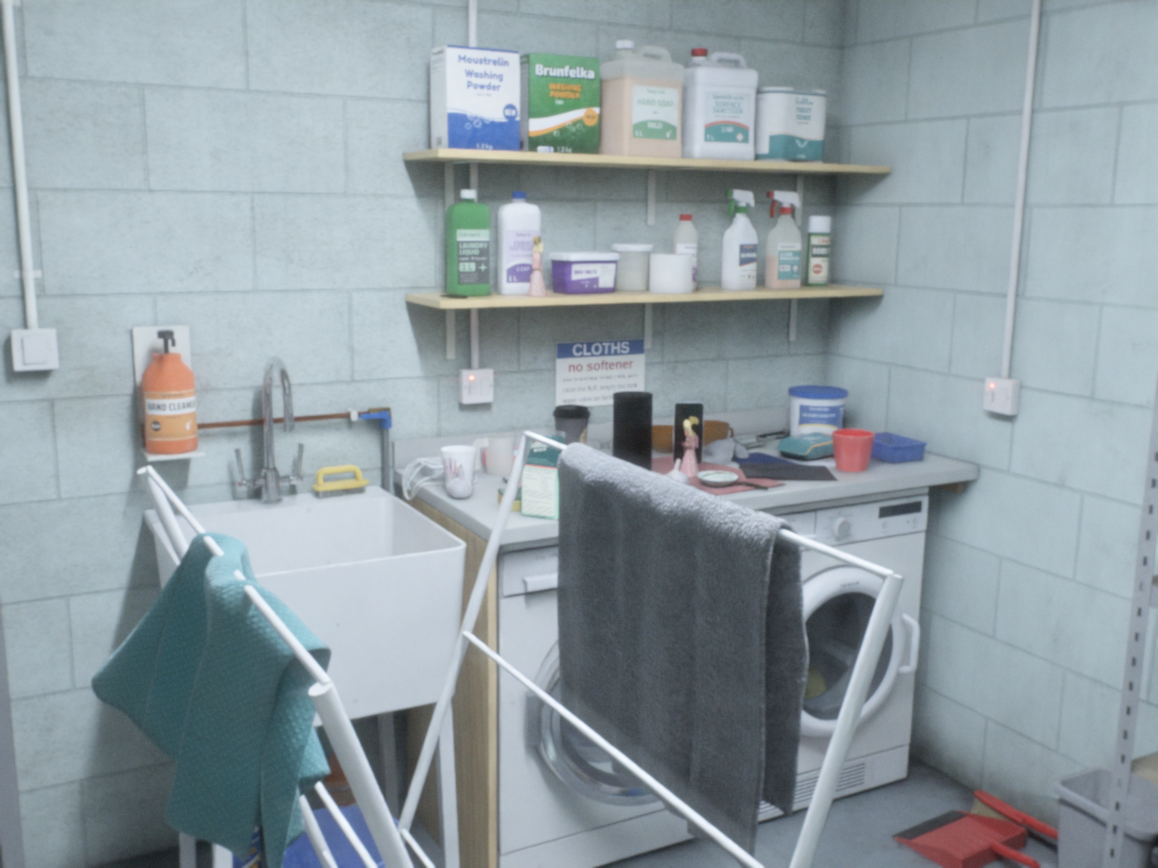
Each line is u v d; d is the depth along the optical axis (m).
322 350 2.758
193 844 2.658
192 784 0.809
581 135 2.804
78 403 2.517
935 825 2.939
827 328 3.499
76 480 2.543
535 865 2.630
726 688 1.016
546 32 2.890
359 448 2.847
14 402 2.455
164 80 2.485
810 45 3.284
